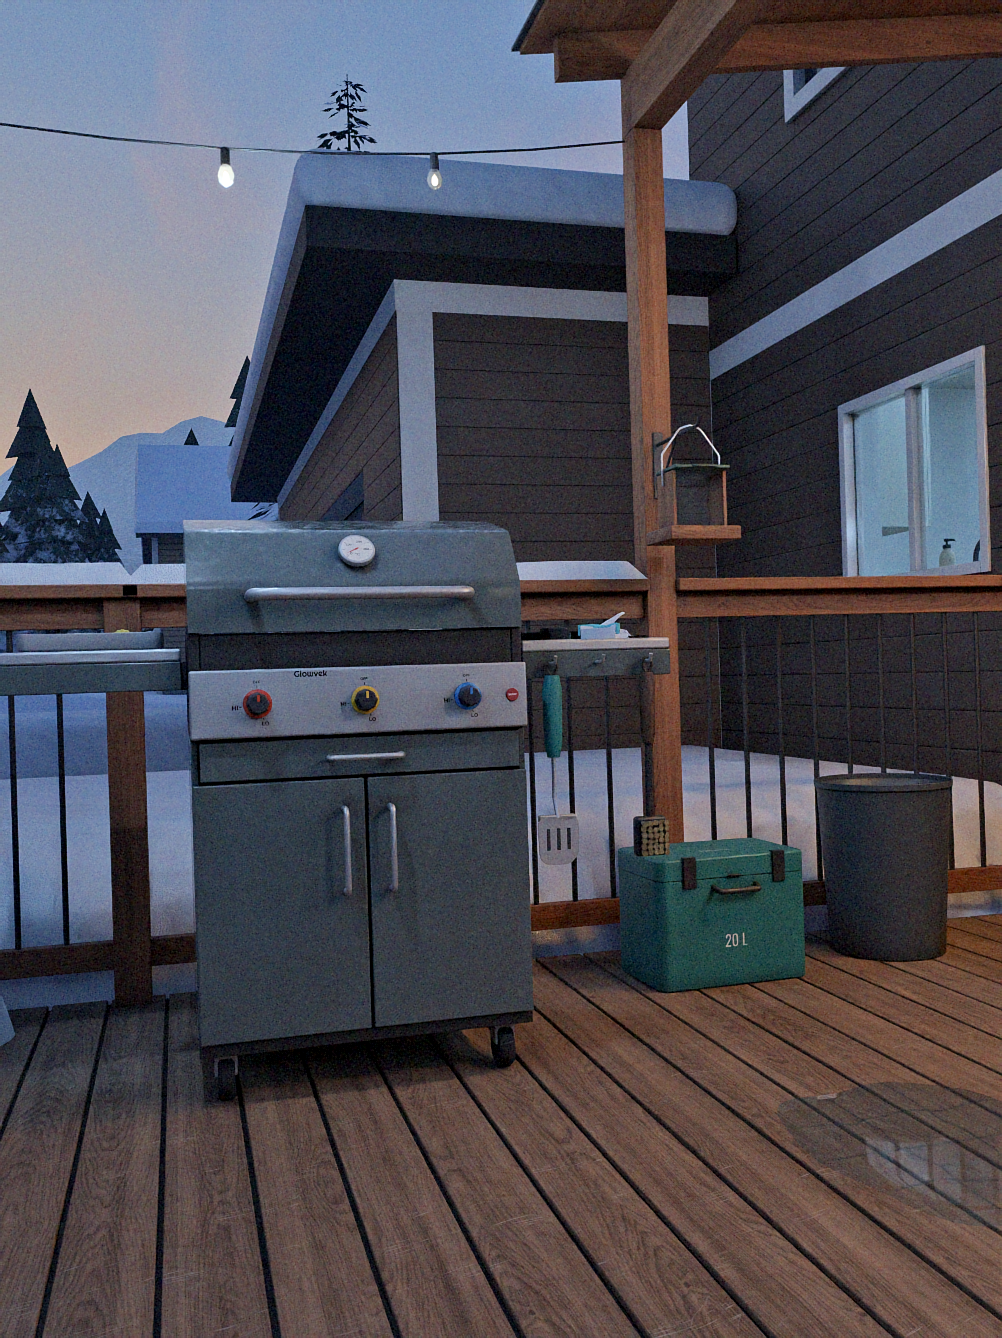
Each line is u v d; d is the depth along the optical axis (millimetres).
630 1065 2427
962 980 2996
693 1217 1750
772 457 6035
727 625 6580
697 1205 1788
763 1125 2090
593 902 3350
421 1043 2616
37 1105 2310
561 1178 1897
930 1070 2346
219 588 2243
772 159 5950
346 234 5764
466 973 2357
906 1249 1638
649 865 2998
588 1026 2702
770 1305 1505
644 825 2467
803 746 5821
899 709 5041
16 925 2964
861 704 5317
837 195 5388
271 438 10196
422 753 2338
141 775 3009
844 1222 1721
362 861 2305
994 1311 1485
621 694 6540
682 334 6657
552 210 6021
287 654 2287
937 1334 1431
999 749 4438
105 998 3098
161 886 3228
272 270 7090
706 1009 2807
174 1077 2445
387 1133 2107
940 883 3226
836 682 5512
